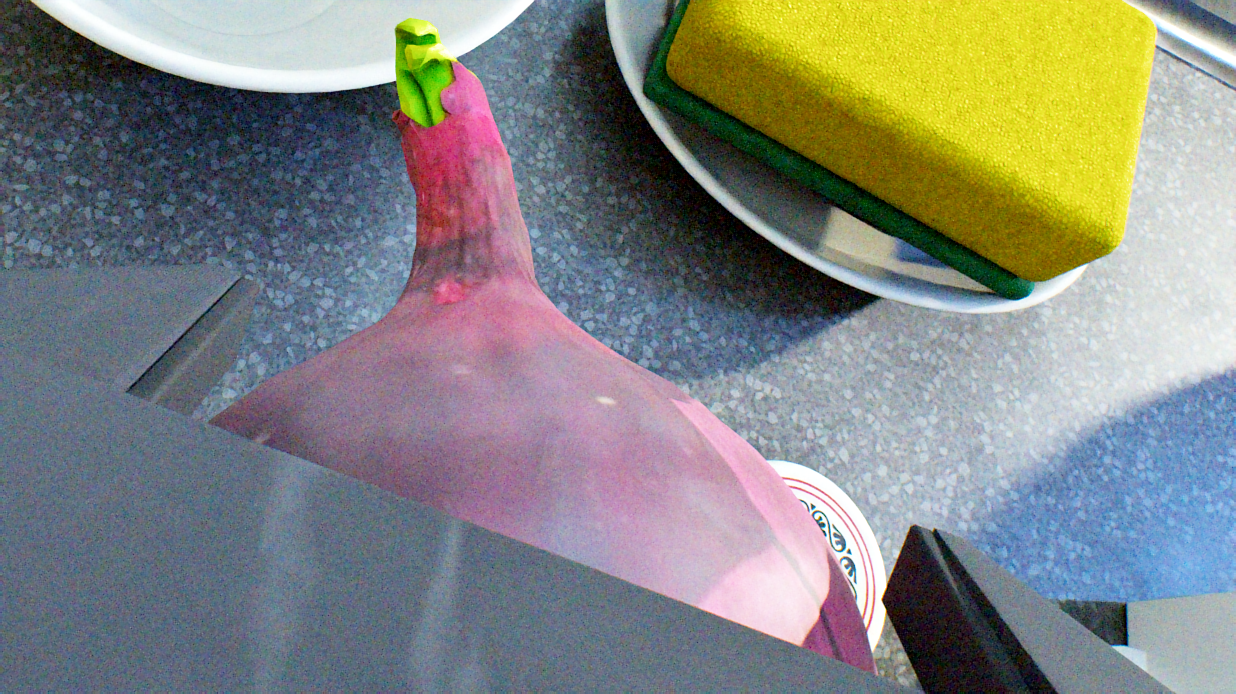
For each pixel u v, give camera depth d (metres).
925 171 0.243
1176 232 0.316
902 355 0.279
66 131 0.250
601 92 0.288
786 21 0.239
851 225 0.283
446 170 0.141
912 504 0.265
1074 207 0.239
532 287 0.131
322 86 0.202
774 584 0.096
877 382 0.275
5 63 0.252
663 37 0.291
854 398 0.272
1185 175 0.325
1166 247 0.313
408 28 0.149
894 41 0.244
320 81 0.202
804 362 0.272
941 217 0.252
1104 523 0.275
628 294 0.268
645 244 0.274
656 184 0.281
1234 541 0.282
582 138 0.281
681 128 0.281
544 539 0.090
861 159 0.248
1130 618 0.265
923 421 0.274
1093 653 0.093
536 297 0.129
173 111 0.258
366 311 0.251
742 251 0.280
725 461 0.104
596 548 0.090
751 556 0.096
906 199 0.252
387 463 0.095
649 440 0.101
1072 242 0.241
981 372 0.283
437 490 0.092
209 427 0.050
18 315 0.086
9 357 0.050
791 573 0.098
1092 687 0.086
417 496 0.092
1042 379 0.287
